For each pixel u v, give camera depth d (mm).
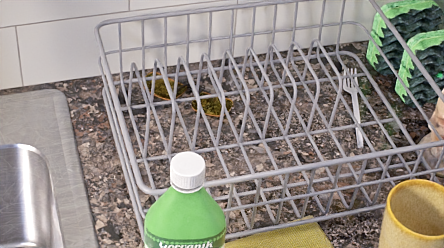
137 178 791
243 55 1146
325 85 1109
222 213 729
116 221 904
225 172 942
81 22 1028
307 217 920
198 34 1097
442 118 942
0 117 1016
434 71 1052
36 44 1029
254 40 1133
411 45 1031
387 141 1032
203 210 705
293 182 967
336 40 1178
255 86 1098
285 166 987
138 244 882
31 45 1028
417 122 1064
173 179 682
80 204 914
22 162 997
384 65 1123
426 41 1023
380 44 1093
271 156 964
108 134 1009
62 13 1010
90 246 870
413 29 1095
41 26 1013
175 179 679
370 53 1123
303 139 1025
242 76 1039
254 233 875
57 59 1055
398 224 781
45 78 1070
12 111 1026
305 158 1000
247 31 1118
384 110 1078
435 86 931
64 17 1015
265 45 1145
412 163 975
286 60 1044
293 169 815
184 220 705
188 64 1063
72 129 1009
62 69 1069
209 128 994
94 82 1083
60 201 917
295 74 1123
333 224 921
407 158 1011
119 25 995
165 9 1053
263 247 882
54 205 930
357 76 1099
